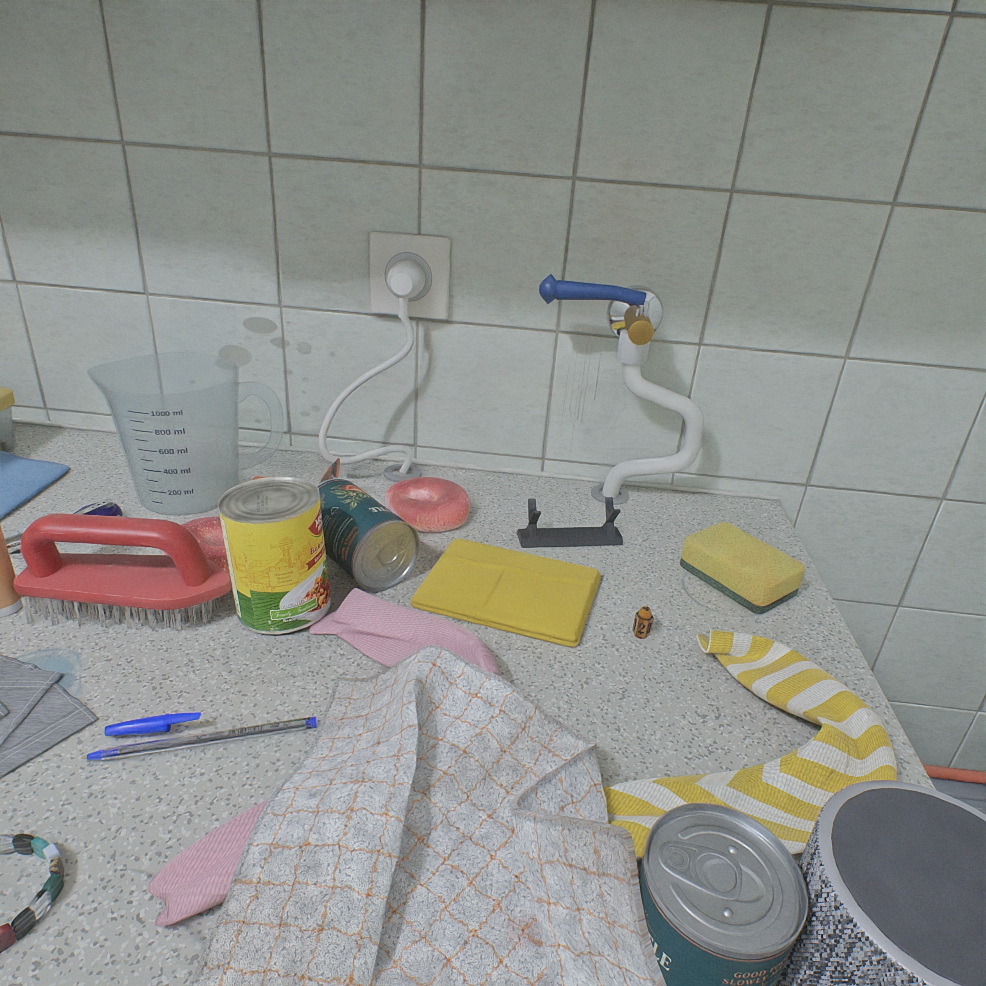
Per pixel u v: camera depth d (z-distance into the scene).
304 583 0.553
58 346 0.831
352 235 0.741
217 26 0.665
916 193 0.673
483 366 0.793
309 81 0.679
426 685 0.473
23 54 0.692
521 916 0.375
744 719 0.517
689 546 0.673
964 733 0.966
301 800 0.400
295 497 0.556
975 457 0.787
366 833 0.377
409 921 0.369
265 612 0.551
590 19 0.637
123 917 0.366
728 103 0.655
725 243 0.710
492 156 0.694
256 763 0.455
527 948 0.361
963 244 0.690
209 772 0.447
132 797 0.428
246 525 0.518
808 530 0.848
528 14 0.638
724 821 0.326
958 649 0.905
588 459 0.832
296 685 0.518
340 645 0.559
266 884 0.359
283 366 0.816
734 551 0.661
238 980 0.325
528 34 0.645
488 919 0.373
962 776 0.827
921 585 0.867
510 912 0.377
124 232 0.762
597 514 0.771
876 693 0.551
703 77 0.647
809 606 0.646
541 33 0.643
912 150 0.658
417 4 0.642
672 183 0.690
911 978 0.257
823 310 0.730
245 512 0.532
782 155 0.670
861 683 0.560
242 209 0.739
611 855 0.313
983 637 0.893
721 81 0.647
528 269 0.740
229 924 0.346
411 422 0.833
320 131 0.698
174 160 0.724
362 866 0.365
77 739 0.463
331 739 0.468
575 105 0.667
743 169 0.678
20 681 0.497
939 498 0.815
